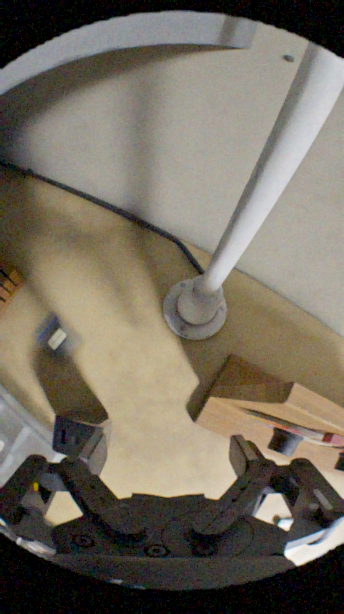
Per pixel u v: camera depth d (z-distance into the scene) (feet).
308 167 0.444
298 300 0.897
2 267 0.713
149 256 0.904
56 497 0.541
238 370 0.755
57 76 0.424
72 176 0.937
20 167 1.054
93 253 0.882
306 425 0.387
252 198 0.319
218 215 0.755
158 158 0.656
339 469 0.460
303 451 0.668
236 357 0.769
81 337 0.768
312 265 0.704
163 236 0.921
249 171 0.550
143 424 0.695
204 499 0.240
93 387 0.717
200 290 0.662
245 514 0.199
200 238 0.909
